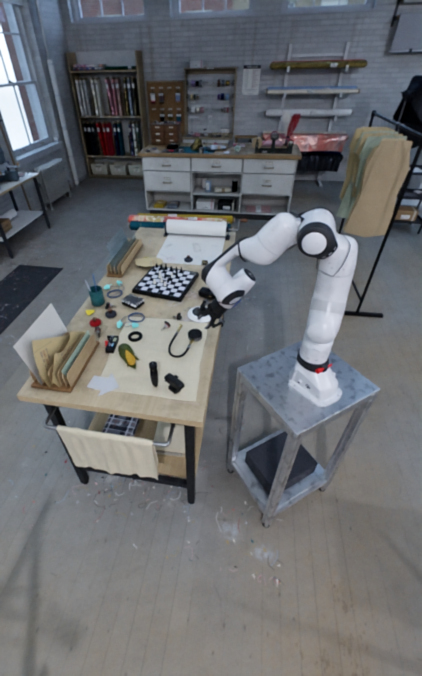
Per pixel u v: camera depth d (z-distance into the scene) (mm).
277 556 1698
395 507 1867
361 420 1503
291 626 1489
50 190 5552
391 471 2027
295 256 4197
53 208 5748
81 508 1900
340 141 5860
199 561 1688
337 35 5302
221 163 4676
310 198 5853
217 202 5390
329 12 5154
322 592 1580
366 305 3355
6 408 2459
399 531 1773
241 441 2207
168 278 2050
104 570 1668
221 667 1394
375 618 1504
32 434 2283
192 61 5739
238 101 6089
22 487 2001
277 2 5192
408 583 1600
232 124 6216
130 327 1727
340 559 1681
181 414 1301
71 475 2052
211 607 1547
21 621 1523
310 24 5279
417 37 5045
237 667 1393
